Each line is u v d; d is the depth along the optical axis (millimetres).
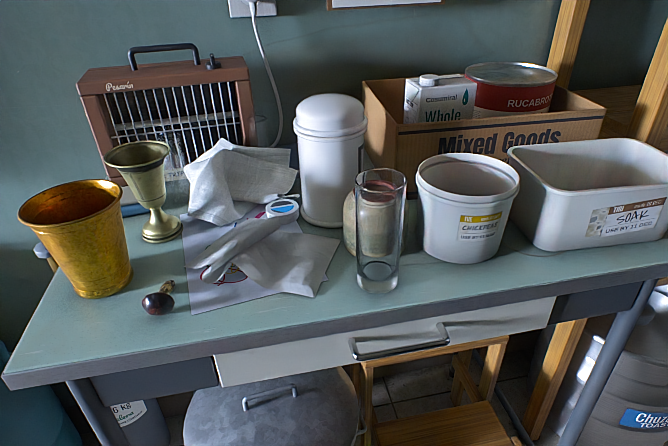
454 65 914
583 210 542
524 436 1027
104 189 535
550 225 558
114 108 748
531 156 644
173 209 705
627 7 923
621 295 632
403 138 650
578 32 872
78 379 503
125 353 460
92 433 1281
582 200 532
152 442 1156
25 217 476
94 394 527
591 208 542
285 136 923
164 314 495
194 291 535
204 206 657
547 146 639
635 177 649
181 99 770
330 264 575
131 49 690
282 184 725
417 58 891
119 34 761
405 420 1044
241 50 815
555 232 561
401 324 559
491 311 582
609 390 1057
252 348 491
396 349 536
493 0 859
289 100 884
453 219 532
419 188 553
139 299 527
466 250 554
